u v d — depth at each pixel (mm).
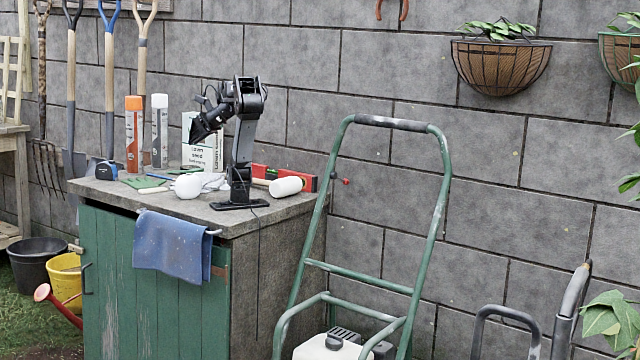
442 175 2114
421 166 2149
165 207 2089
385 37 2146
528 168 1944
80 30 3062
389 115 2187
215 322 2057
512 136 1957
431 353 2249
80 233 2402
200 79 2666
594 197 1849
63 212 3395
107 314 2388
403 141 2173
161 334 2224
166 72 2778
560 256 1933
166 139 2599
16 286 3267
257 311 2077
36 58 3310
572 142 1858
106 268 2344
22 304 3034
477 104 2002
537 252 1971
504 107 1955
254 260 2081
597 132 1815
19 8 3273
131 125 2460
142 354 2306
